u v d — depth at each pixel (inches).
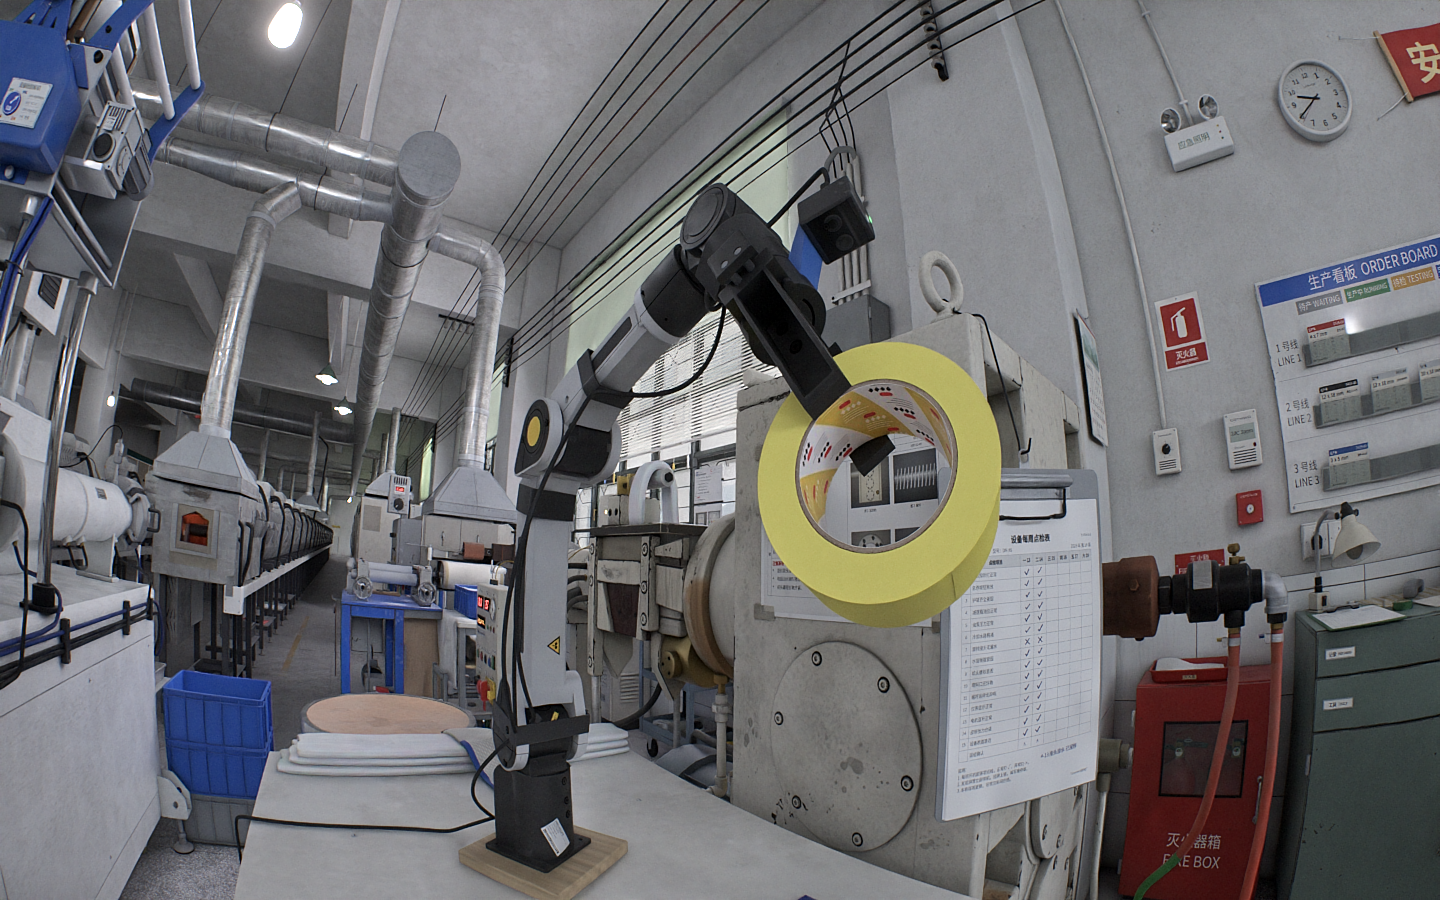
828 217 14.17
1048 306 61.87
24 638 12.62
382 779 23.24
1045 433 29.48
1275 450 48.15
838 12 121.02
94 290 22.12
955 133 74.96
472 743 27.86
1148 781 46.85
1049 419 30.47
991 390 27.82
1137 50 64.65
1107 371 67.71
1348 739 26.28
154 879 26.12
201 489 74.18
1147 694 49.53
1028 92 71.21
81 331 21.24
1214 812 39.76
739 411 34.78
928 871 20.19
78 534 26.45
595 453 21.43
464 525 122.14
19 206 12.10
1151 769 46.96
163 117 27.03
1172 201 61.03
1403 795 19.82
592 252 215.29
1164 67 61.22
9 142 8.85
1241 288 52.96
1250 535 49.55
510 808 19.07
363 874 14.49
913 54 82.64
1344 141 39.70
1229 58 52.63
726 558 42.22
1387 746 22.73
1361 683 26.56
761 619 30.69
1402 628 24.16
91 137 16.64
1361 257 38.76
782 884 19.10
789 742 27.38
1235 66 52.00
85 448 73.61
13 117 8.70
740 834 23.77
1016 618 20.64
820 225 14.41
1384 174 35.28
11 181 10.27
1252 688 40.08
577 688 21.61
